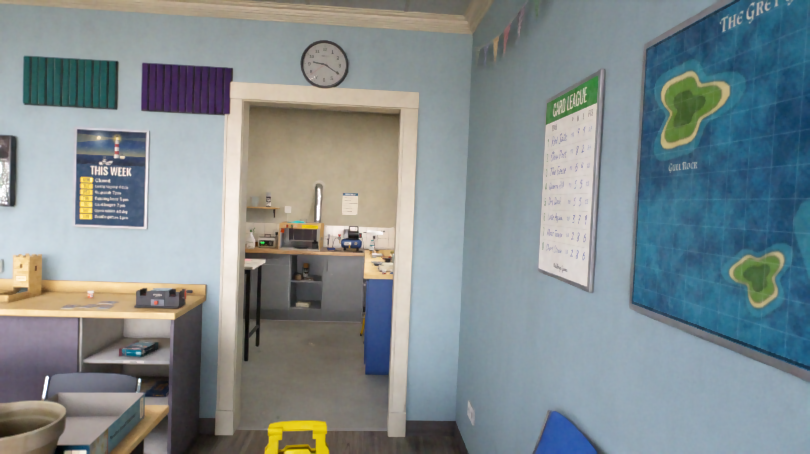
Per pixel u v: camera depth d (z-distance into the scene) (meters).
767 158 0.826
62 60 3.215
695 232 1.000
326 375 4.595
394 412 3.441
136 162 3.270
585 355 1.505
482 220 2.912
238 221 3.319
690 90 1.033
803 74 0.763
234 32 3.297
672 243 1.073
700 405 0.989
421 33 3.381
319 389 4.247
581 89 1.569
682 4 1.097
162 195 3.303
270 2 3.228
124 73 3.259
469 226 3.273
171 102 3.249
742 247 0.873
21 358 2.775
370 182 7.127
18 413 1.392
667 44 1.120
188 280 3.335
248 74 3.313
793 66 0.782
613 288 1.352
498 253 2.534
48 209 3.257
